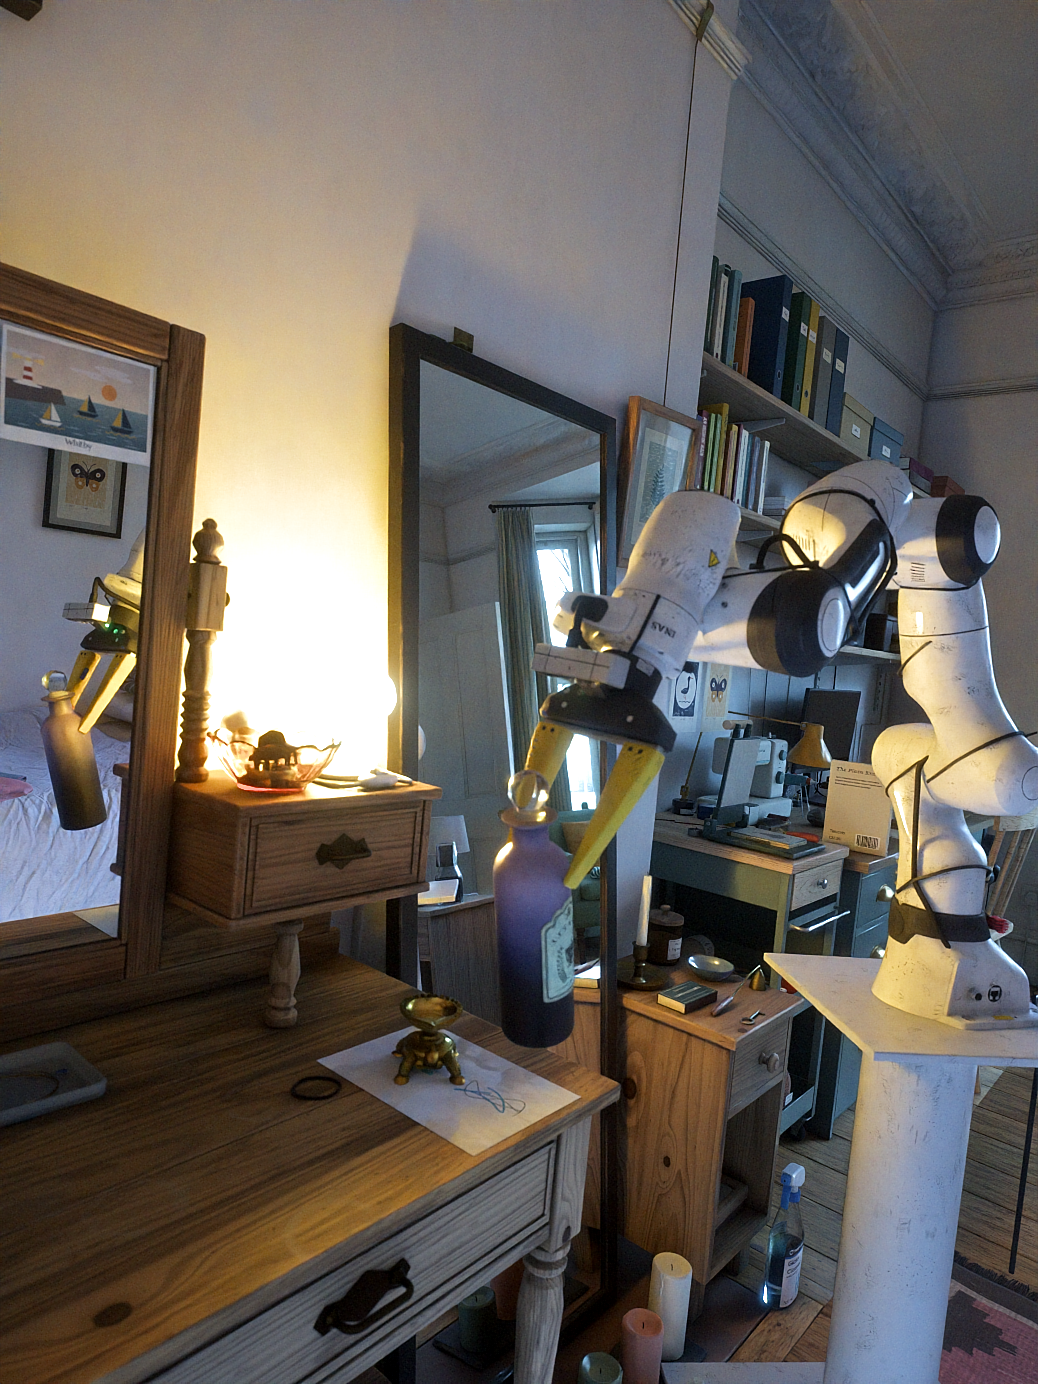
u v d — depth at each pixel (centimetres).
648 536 83.1
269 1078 93.2
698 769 280.8
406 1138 84.5
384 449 132.4
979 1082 266.4
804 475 316.7
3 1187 72.1
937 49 256.9
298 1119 86.0
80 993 101.0
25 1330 58.2
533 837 74.9
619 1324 161.5
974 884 119.9
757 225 266.5
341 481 127.2
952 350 397.6
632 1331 145.0
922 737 124.5
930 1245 120.5
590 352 167.1
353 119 122.2
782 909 201.4
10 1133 79.4
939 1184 120.0
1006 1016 120.2
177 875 101.5
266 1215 71.7
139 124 100.8
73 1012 100.7
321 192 119.6
